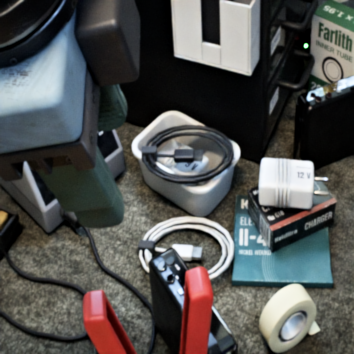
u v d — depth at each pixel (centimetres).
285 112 85.2
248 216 72.2
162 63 77.7
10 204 77.4
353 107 74.2
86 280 68.6
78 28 26.8
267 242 68.5
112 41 27.1
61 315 65.7
